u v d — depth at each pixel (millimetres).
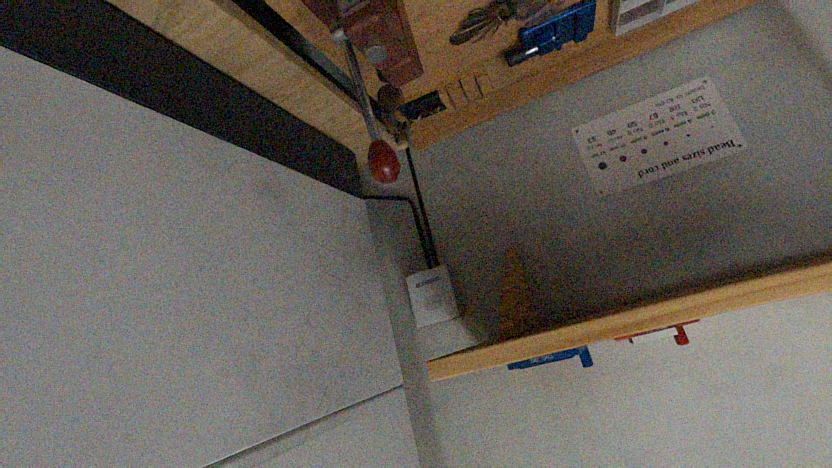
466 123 698
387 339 585
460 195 714
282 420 367
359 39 333
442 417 649
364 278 586
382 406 516
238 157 432
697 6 590
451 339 669
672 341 550
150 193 326
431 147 757
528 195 667
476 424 627
